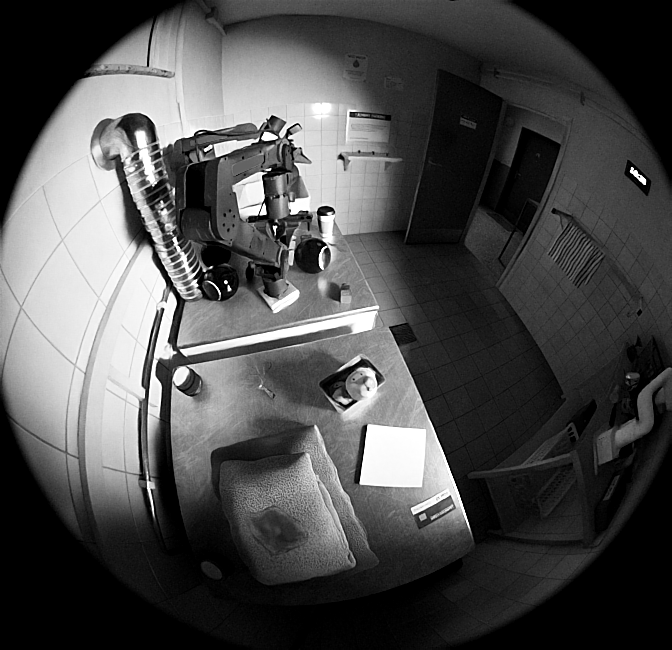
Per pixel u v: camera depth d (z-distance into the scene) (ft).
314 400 1.411
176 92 1.239
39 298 0.264
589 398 3.237
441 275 7.170
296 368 1.551
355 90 4.177
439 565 0.639
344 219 7.806
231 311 1.841
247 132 1.612
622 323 2.243
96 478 0.313
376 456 1.171
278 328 1.789
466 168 5.816
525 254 5.425
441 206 6.999
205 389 1.377
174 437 1.105
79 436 0.361
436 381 4.795
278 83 3.530
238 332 1.710
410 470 1.107
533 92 2.263
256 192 5.249
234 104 3.631
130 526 0.344
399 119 5.124
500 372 4.905
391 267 7.247
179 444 1.083
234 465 0.857
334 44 2.777
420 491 1.028
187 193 0.802
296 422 1.307
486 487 3.100
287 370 1.536
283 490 0.752
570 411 3.271
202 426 1.203
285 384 1.469
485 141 4.942
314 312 1.876
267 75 3.225
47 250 0.296
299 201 4.204
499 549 1.593
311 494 0.764
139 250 1.236
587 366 3.458
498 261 8.153
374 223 8.280
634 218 1.265
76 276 0.580
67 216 0.414
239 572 0.556
